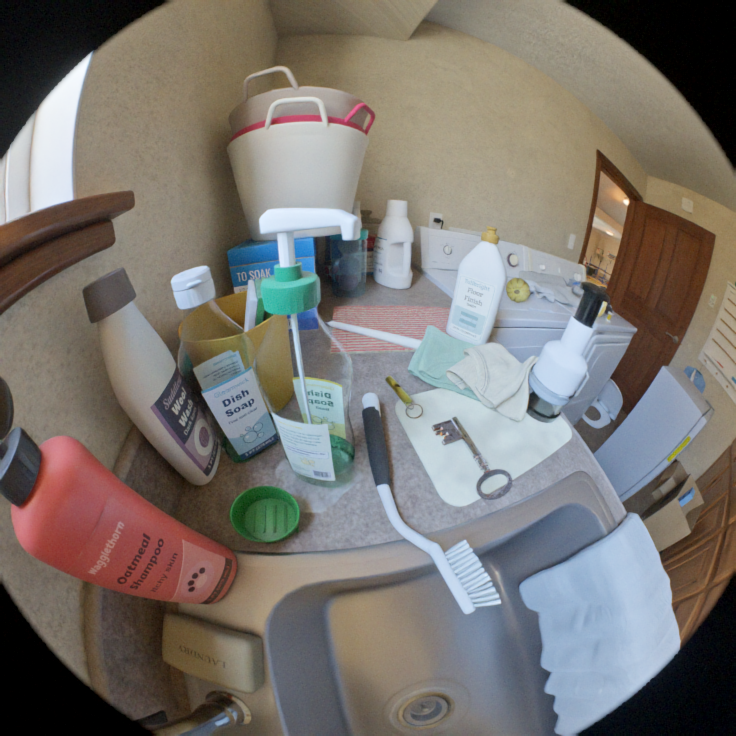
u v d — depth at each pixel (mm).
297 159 297
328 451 192
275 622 134
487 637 229
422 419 326
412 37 306
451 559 162
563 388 270
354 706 120
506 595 296
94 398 122
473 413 335
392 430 315
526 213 1016
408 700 130
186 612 104
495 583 327
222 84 184
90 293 87
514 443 289
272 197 347
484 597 126
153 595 62
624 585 79
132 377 130
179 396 190
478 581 141
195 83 116
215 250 395
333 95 224
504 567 338
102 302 96
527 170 834
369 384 386
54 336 74
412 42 334
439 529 209
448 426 305
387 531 210
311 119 248
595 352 799
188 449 196
